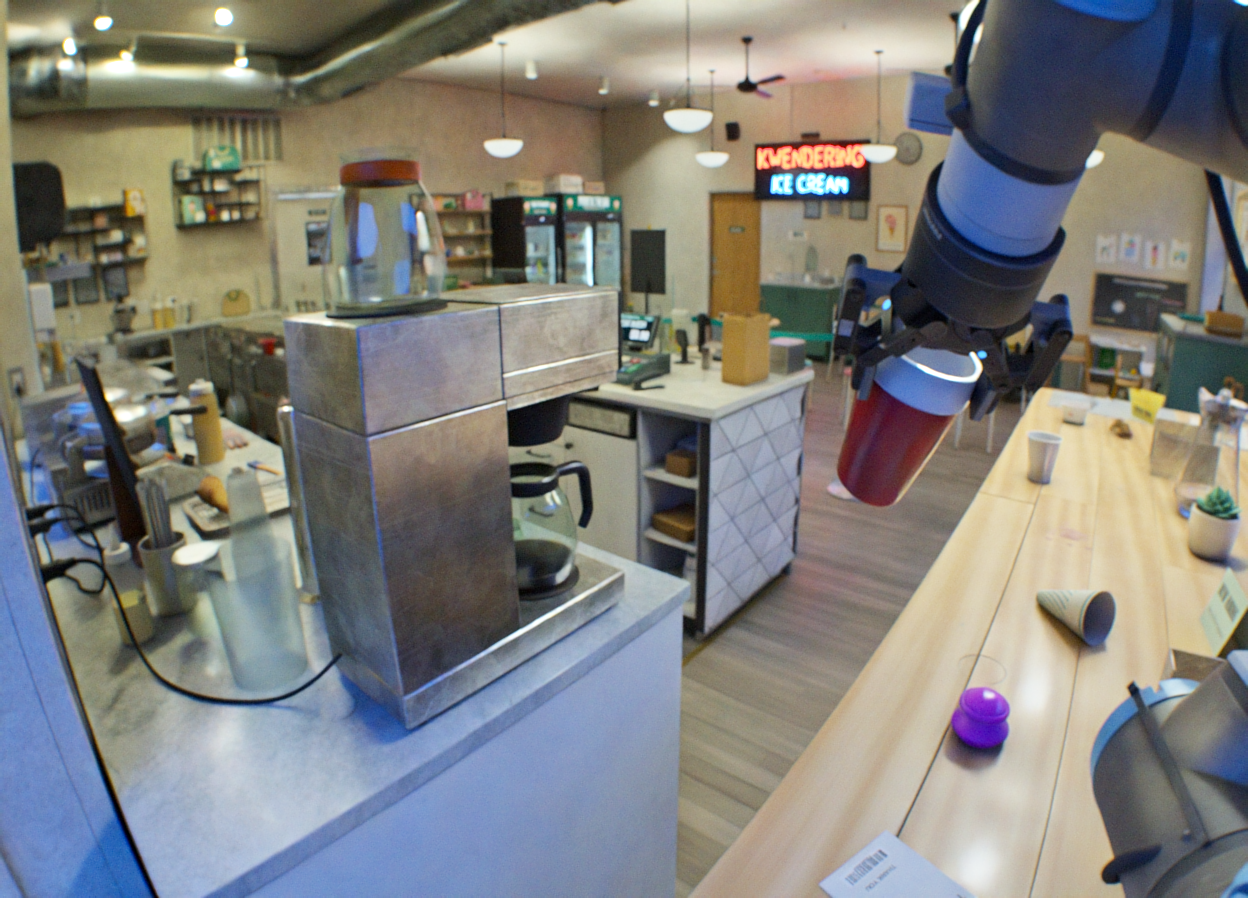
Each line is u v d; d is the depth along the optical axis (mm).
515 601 914
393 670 777
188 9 4319
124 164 5289
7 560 522
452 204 8308
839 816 499
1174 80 188
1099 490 1159
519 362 854
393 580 747
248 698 845
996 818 478
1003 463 1319
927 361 484
